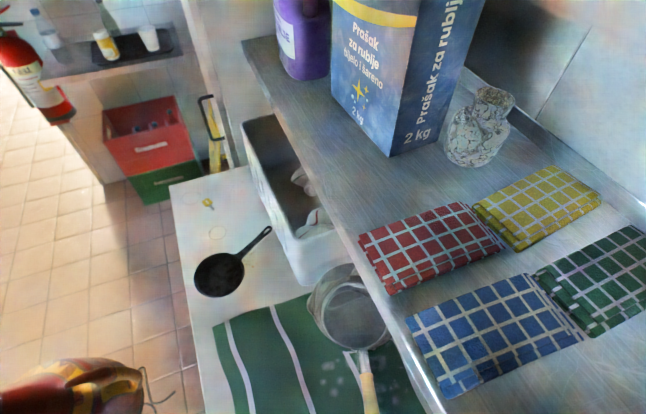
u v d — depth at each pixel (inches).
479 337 13.12
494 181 19.32
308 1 21.67
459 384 12.27
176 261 75.51
